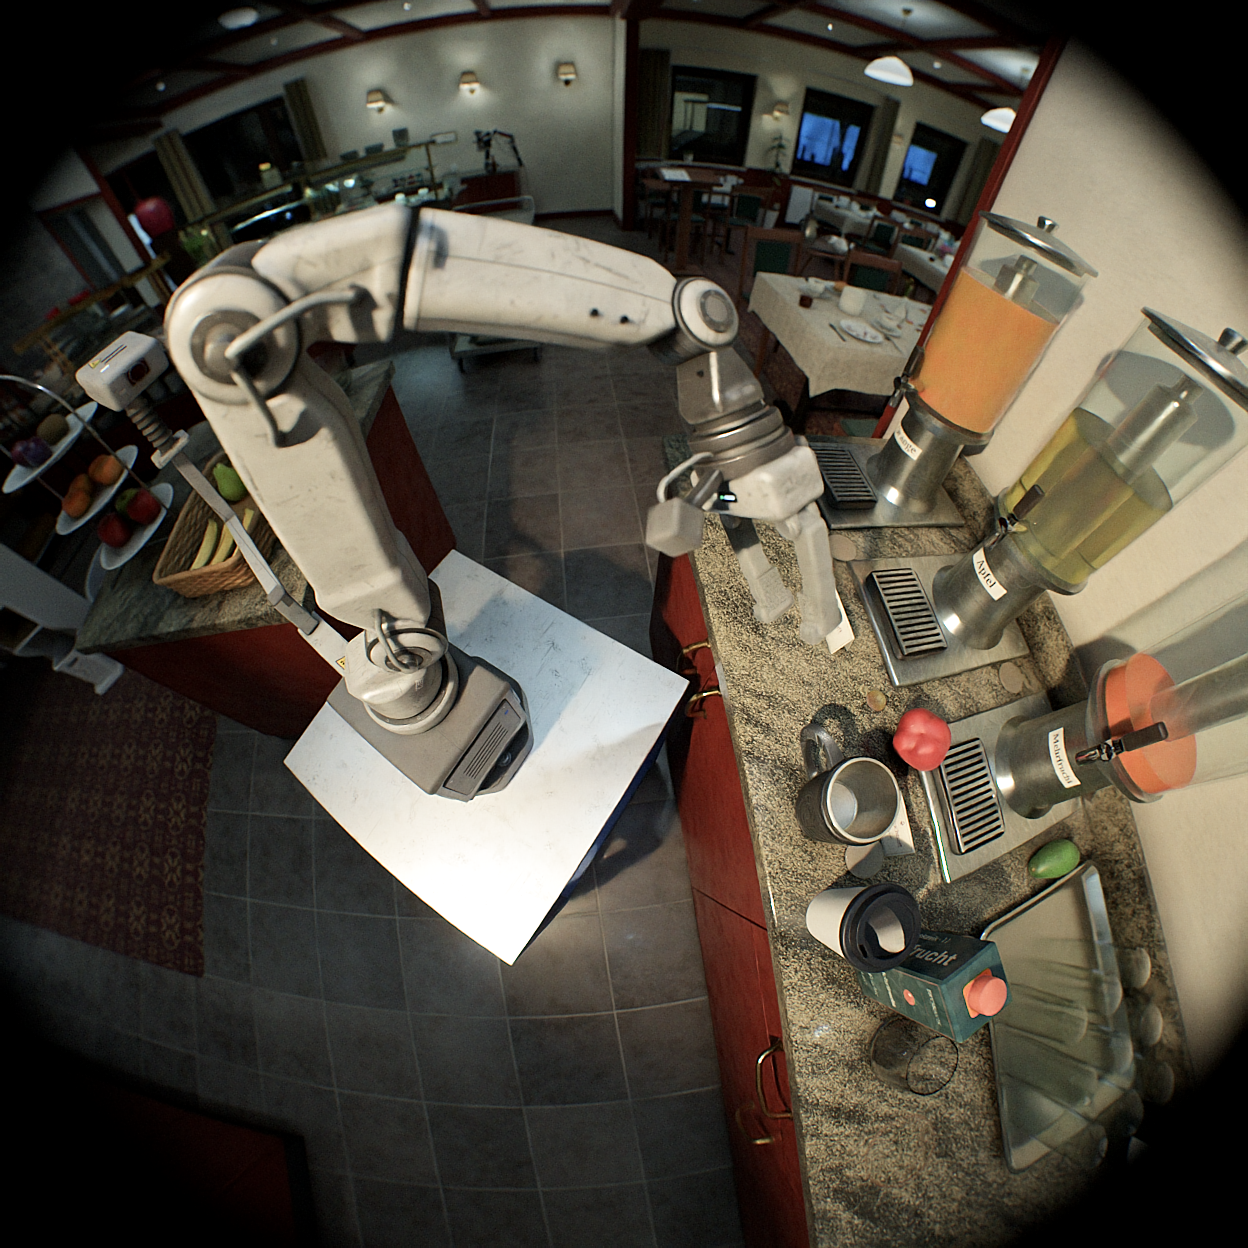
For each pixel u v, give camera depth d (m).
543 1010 1.001
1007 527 0.407
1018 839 0.442
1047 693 0.562
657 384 2.365
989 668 0.584
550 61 2.692
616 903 1.177
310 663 0.824
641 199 4.250
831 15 1.706
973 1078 0.294
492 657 0.755
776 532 0.693
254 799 1.230
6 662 1.346
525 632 0.780
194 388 0.129
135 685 1.386
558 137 3.600
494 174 3.546
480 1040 0.934
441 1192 0.635
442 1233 0.556
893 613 0.610
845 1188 0.241
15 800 0.987
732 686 0.568
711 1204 0.653
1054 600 0.569
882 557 0.679
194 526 0.637
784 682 0.572
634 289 0.192
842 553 0.671
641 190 4.008
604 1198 0.668
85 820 1.039
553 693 0.728
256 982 0.908
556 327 0.186
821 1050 0.344
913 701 0.559
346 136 2.904
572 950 1.101
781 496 0.242
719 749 0.714
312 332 0.139
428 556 1.327
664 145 3.742
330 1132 0.686
